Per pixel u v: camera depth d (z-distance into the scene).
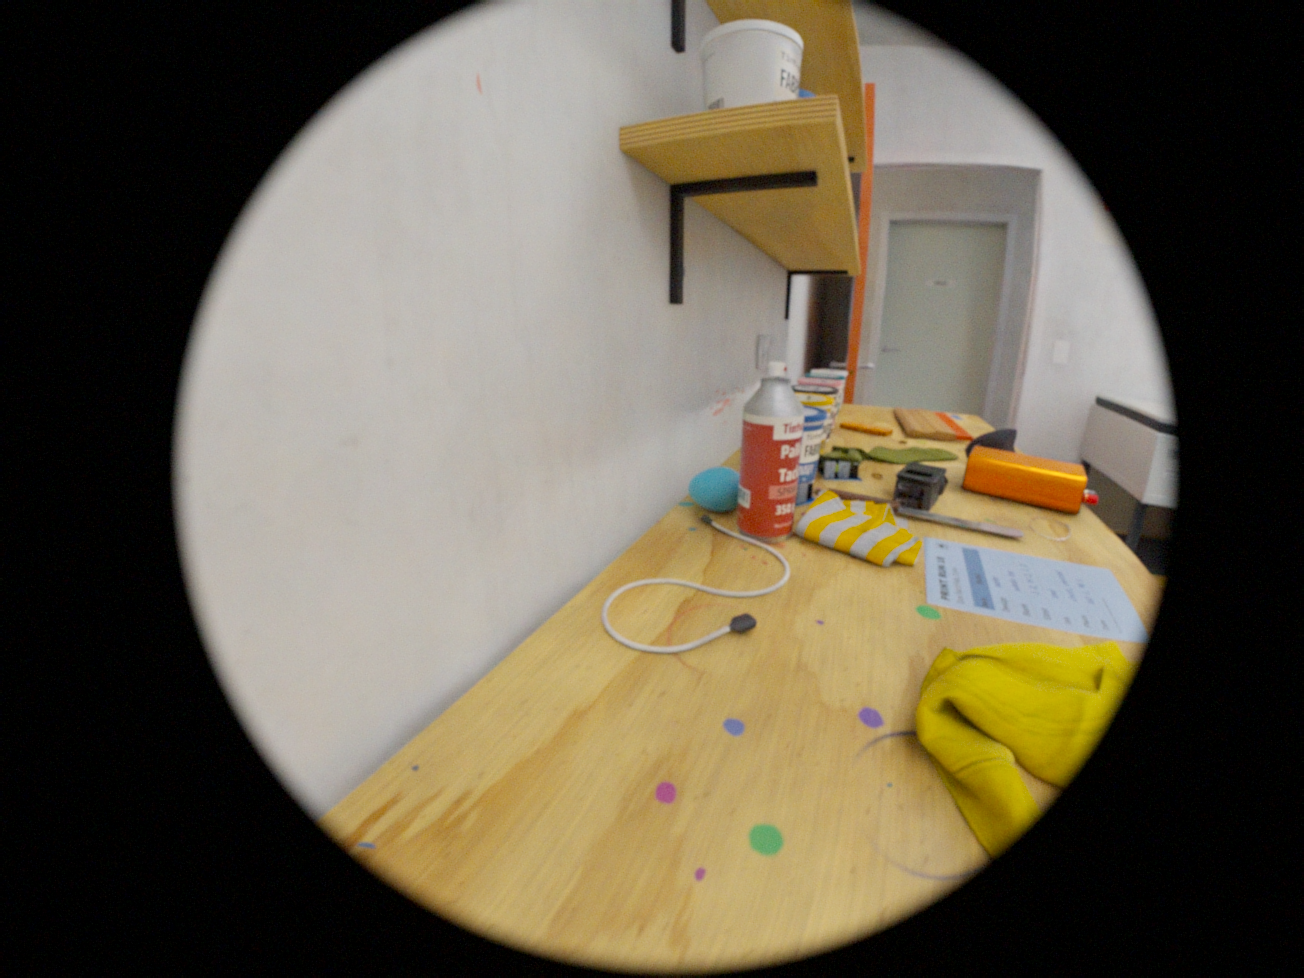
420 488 0.254
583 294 0.377
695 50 0.507
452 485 0.276
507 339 0.303
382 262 0.211
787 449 0.455
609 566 0.442
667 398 0.571
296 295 0.175
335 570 0.209
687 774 0.229
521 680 0.293
